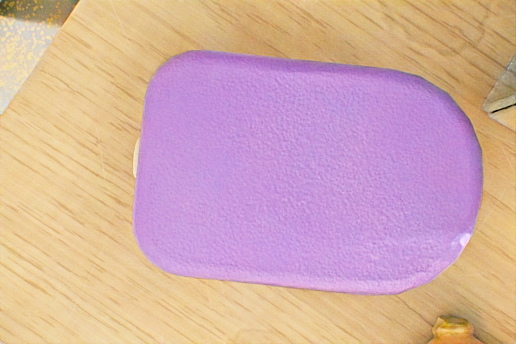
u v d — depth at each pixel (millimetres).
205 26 361
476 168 317
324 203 316
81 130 360
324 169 316
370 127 316
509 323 360
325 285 317
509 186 360
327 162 316
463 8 361
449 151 316
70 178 360
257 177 316
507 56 361
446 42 361
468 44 361
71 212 360
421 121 316
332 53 361
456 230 316
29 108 360
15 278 359
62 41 361
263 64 317
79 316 359
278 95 316
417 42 361
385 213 316
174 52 361
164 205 316
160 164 316
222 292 359
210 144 316
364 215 316
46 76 360
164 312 359
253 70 316
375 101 316
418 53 361
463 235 317
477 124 360
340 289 318
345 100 316
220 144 316
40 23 1262
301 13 361
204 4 361
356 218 316
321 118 316
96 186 360
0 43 1262
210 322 359
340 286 317
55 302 359
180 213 316
